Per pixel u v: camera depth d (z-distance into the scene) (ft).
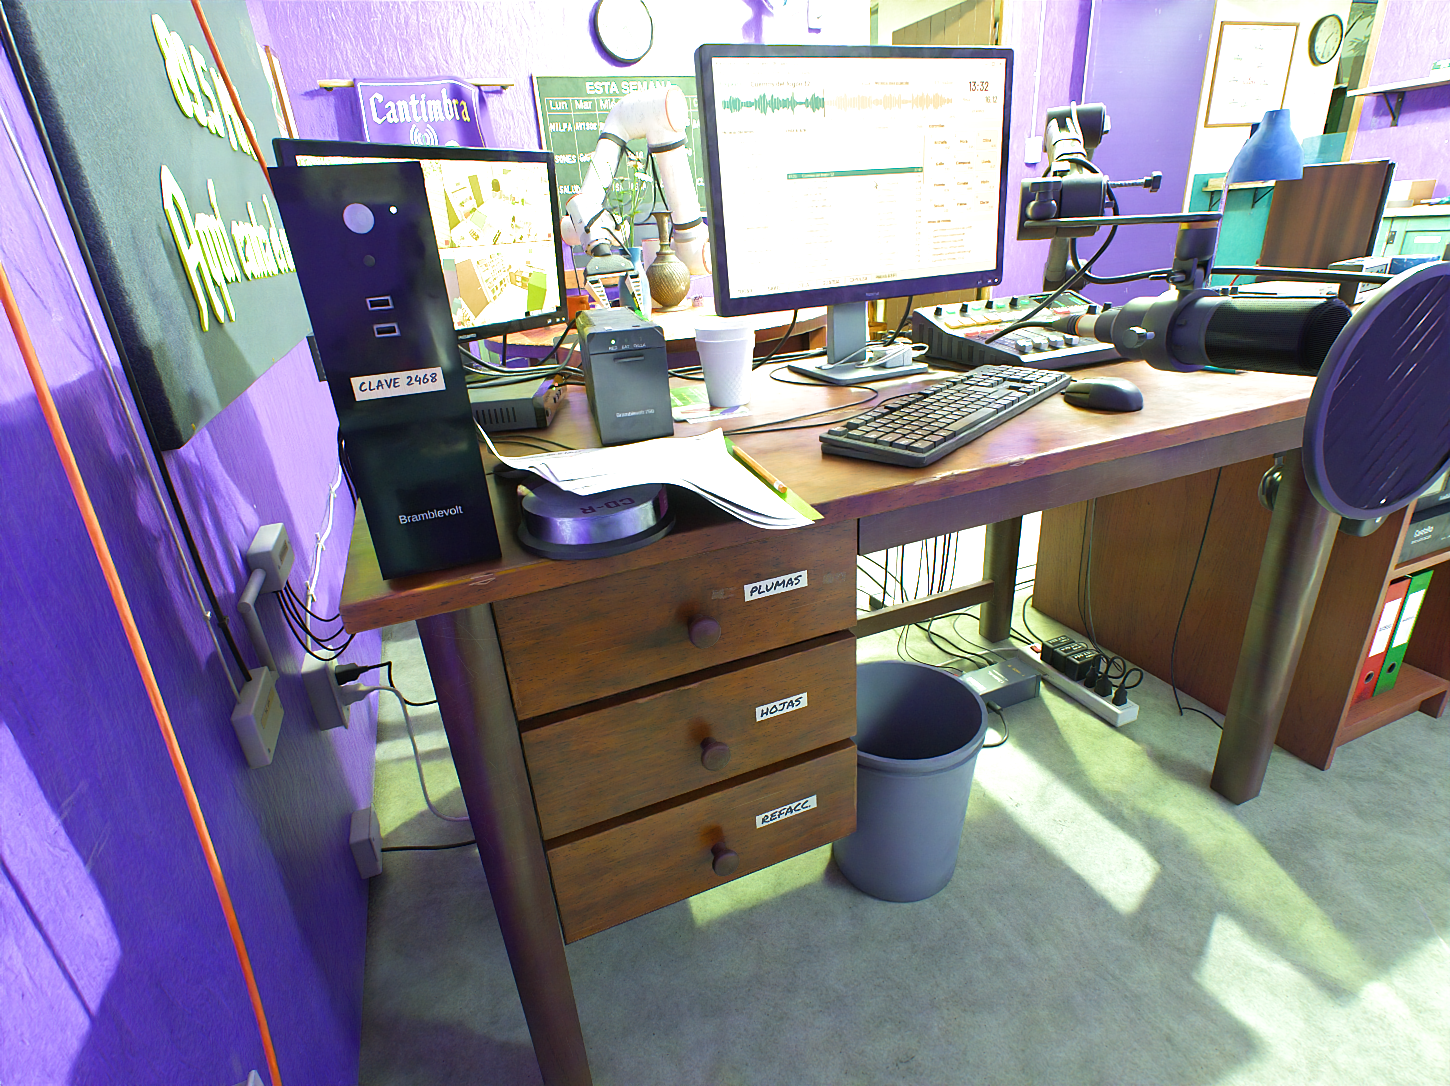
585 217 6.356
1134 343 1.810
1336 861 3.807
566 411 3.596
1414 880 3.673
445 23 9.411
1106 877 3.815
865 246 3.642
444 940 3.744
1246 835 4.000
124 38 2.890
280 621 3.543
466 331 3.711
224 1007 2.087
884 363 3.843
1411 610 4.350
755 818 2.807
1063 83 13.021
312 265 1.578
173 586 2.390
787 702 2.664
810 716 2.733
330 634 4.595
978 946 3.509
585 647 2.275
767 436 2.918
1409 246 10.031
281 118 7.821
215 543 2.879
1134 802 4.273
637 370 2.852
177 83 3.473
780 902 3.813
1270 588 3.744
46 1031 1.368
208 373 2.998
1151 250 14.271
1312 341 1.542
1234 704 4.069
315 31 8.957
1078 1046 3.063
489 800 2.290
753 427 3.048
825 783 2.886
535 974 2.616
